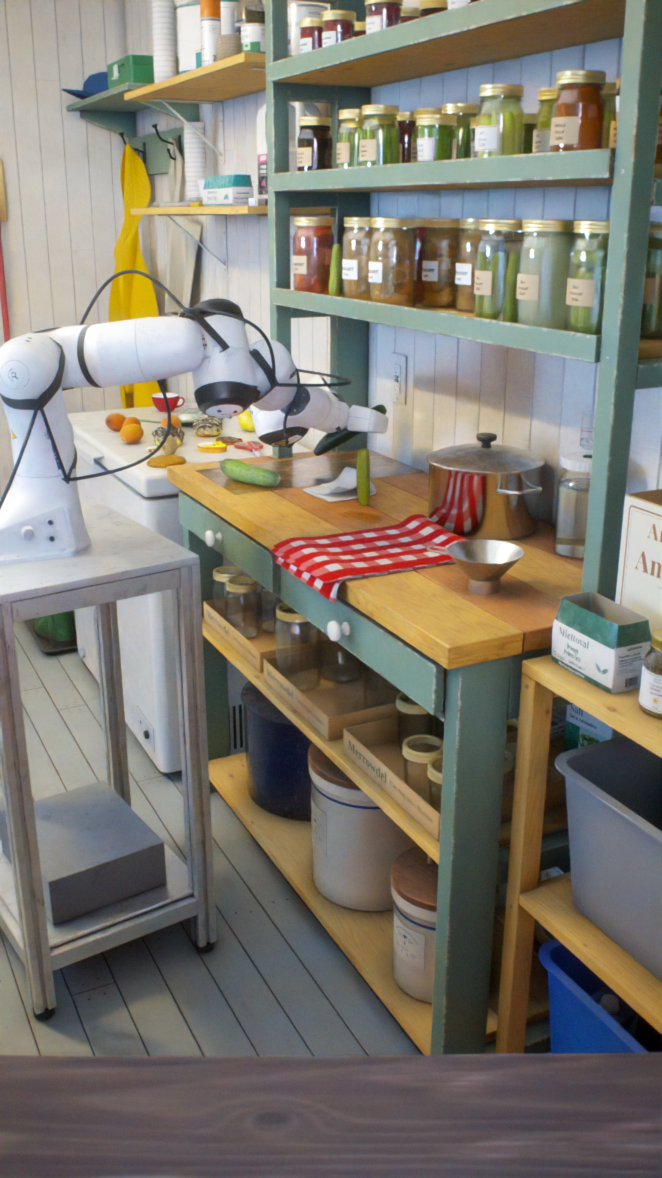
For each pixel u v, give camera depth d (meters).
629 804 1.621
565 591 1.687
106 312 4.209
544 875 2.010
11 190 3.914
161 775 2.882
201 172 3.262
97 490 2.994
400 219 2.023
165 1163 0.654
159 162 3.738
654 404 1.763
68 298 4.126
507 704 1.568
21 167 3.906
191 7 2.776
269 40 2.290
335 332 2.565
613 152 1.409
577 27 1.611
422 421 2.438
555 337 1.568
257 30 2.399
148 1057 0.738
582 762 1.557
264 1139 0.671
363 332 2.592
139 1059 0.736
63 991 2.074
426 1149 0.664
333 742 2.008
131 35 3.870
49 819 2.205
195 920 2.171
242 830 2.626
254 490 2.294
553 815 1.763
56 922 2.032
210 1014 2.016
